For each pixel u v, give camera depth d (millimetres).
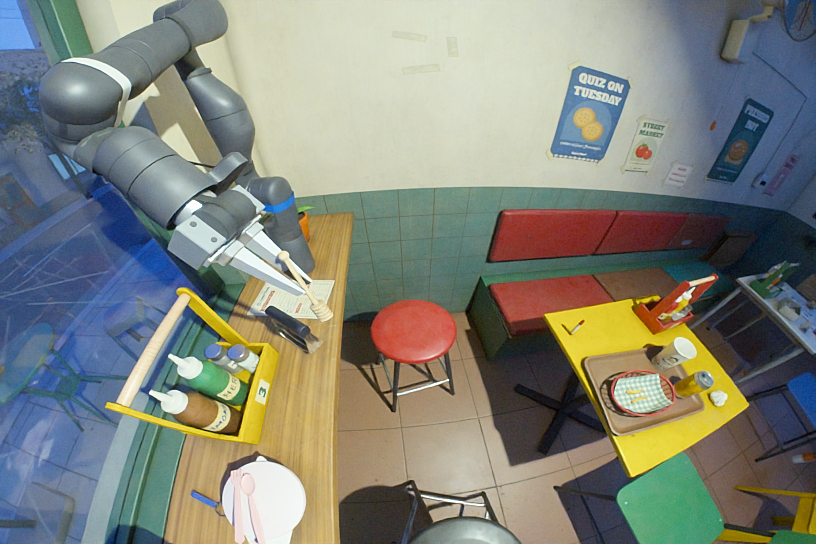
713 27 405
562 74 655
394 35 553
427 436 1095
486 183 998
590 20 493
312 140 790
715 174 972
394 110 745
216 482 286
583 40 552
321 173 893
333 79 641
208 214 182
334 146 819
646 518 424
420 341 834
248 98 637
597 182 1019
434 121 786
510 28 541
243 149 426
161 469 282
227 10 408
